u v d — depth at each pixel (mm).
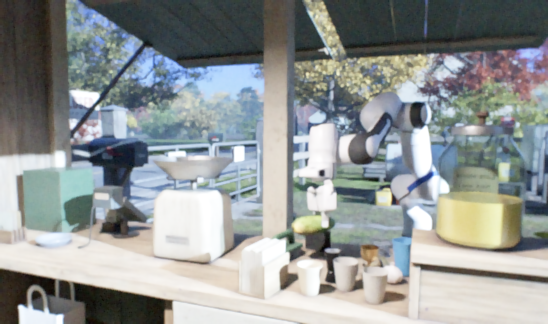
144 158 3314
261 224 5659
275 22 1412
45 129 1822
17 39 1677
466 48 2231
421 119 1472
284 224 1461
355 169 13789
